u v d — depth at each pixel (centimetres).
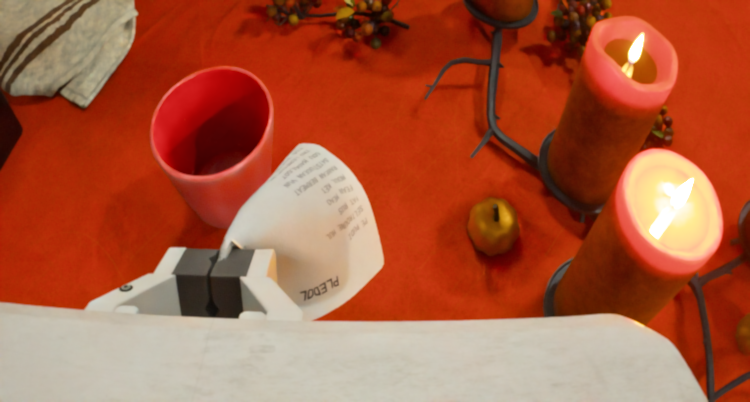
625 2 68.4
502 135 54.4
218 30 63.1
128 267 48.2
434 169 54.1
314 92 58.4
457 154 55.0
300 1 61.8
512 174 54.0
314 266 17.0
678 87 61.1
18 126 54.6
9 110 52.5
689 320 46.7
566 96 59.3
